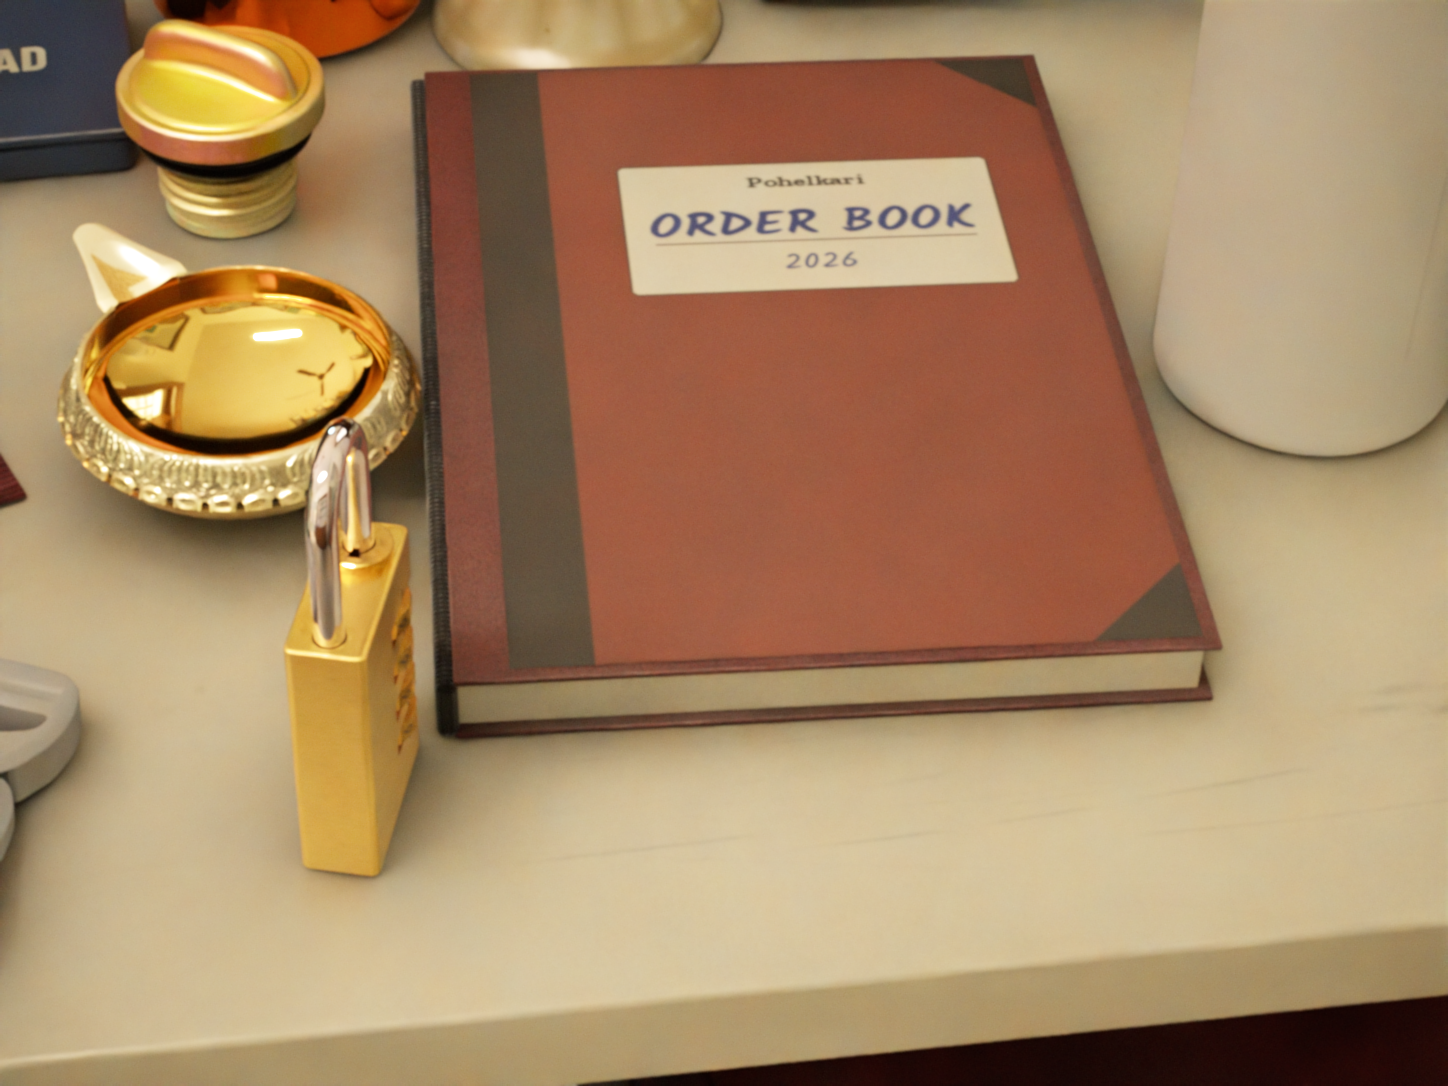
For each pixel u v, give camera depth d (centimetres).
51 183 80.2
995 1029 62.5
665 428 70.8
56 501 70.8
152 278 72.4
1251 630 68.8
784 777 64.9
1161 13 88.2
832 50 86.2
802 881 62.7
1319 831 64.2
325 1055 59.8
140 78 77.0
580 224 76.6
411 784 64.4
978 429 71.1
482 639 65.3
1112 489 69.6
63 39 82.7
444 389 71.6
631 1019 60.5
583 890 62.4
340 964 60.7
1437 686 67.6
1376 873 63.4
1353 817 64.6
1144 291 78.2
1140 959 61.7
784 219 77.1
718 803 64.3
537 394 71.5
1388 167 67.5
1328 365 71.2
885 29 87.1
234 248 78.3
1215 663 68.0
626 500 68.8
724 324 73.8
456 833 63.4
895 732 66.0
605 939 61.4
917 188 78.3
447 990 60.3
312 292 73.1
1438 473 73.1
